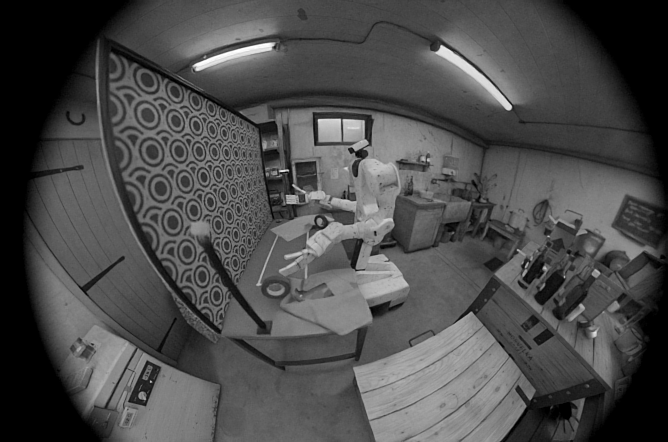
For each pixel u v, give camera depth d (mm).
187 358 544
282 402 517
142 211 147
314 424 406
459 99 902
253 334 398
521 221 1403
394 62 611
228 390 476
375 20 241
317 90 1127
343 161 1764
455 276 1580
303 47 448
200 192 399
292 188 1718
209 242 238
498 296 467
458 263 1800
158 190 196
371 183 631
